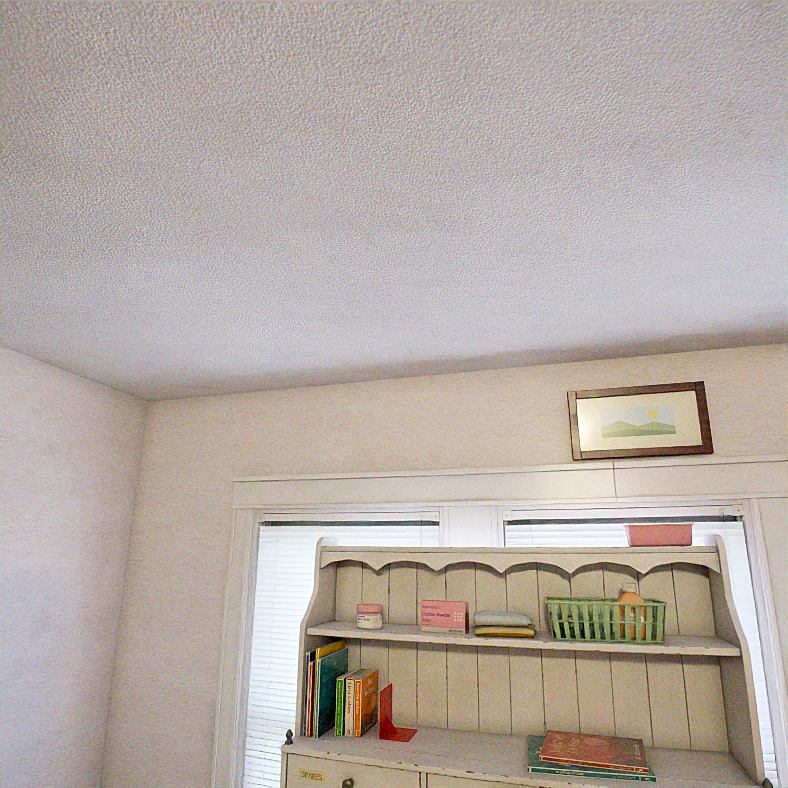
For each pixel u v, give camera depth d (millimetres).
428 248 1159
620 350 1720
